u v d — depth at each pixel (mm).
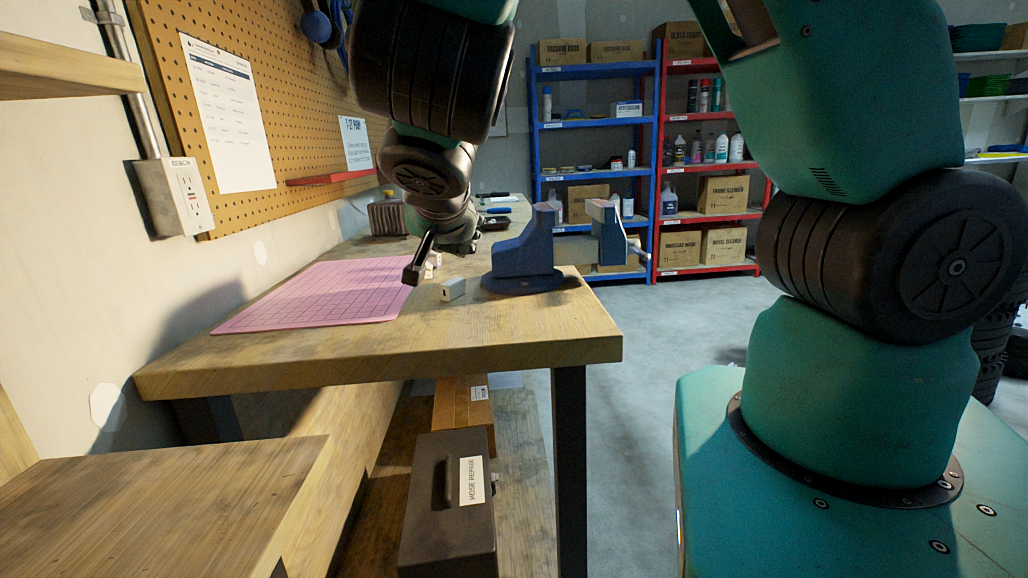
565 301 719
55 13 495
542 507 1166
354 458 1199
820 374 301
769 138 283
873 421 283
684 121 3316
